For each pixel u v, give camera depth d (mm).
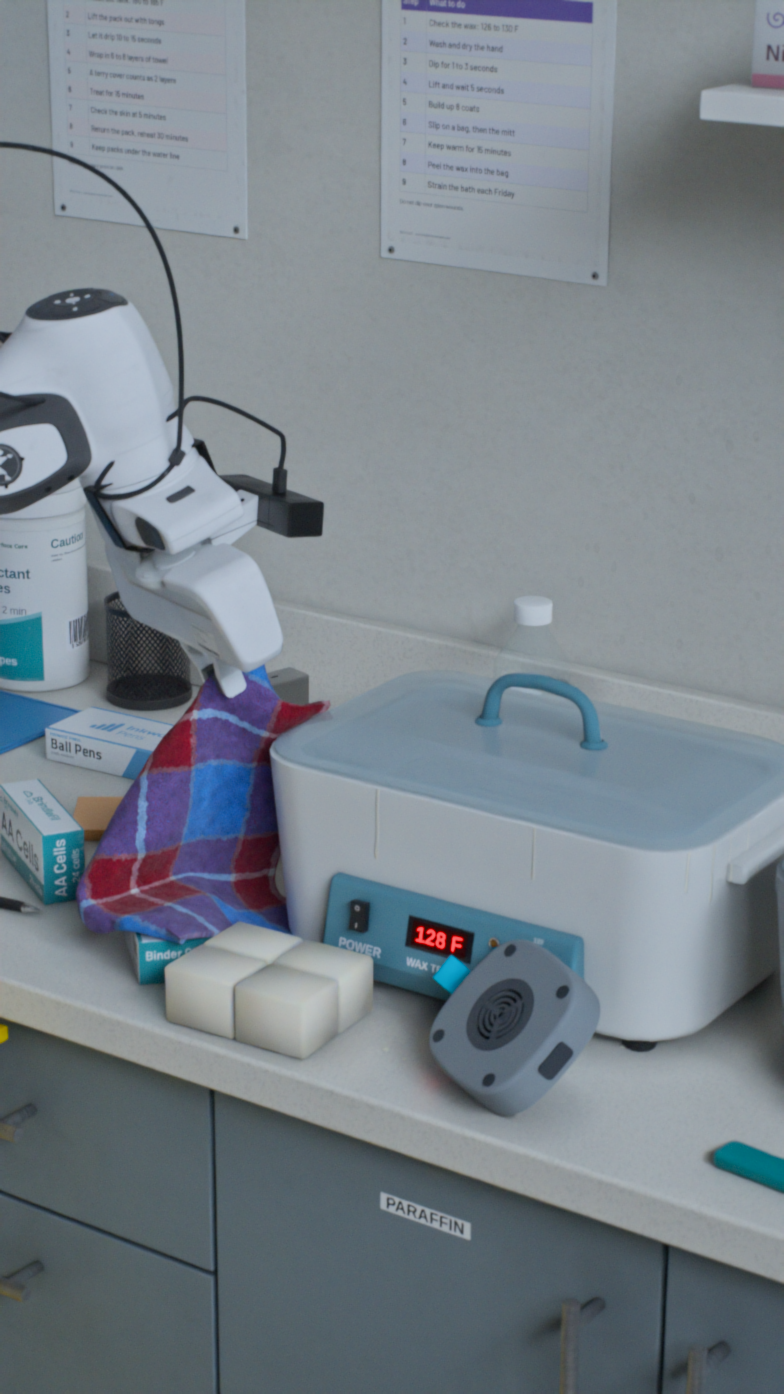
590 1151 1796
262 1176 1984
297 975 1942
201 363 2582
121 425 1929
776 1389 1771
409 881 1985
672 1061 1918
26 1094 2105
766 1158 1764
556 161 2301
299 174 2458
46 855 2151
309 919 2054
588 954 1916
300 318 2502
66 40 2564
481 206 2355
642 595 2374
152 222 2566
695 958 1905
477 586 2472
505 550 2443
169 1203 2048
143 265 2590
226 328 2554
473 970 1895
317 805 2009
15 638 2622
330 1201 1952
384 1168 1914
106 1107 2058
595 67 2256
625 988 1910
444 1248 1902
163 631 2071
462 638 2497
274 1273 2005
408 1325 1942
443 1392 1941
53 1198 2121
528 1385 1893
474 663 2462
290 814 2030
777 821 1959
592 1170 1773
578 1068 1907
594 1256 1827
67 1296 2143
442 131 2357
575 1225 1829
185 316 2578
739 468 2285
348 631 2534
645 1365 1828
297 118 2442
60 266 2649
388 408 2473
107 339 1908
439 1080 1889
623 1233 1808
